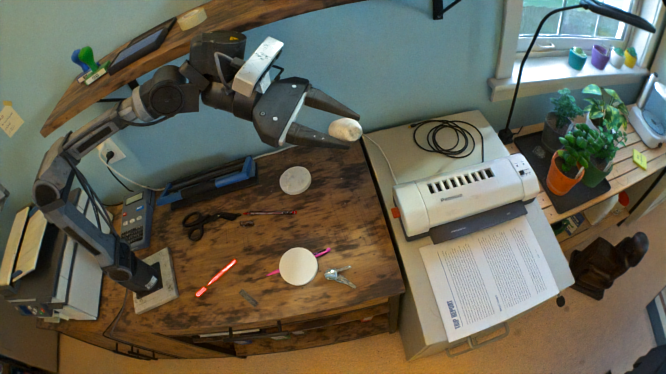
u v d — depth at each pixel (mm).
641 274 924
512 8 556
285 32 593
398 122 865
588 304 982
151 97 338
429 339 521
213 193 803
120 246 572
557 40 738
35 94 499
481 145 753
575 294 1035
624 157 713
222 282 655
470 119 813
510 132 832
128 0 432
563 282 502
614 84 775
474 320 518
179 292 658
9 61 385
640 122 706
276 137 365
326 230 682
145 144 755
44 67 457
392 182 744
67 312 576
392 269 601
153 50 388
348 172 762
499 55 685
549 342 961
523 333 1027
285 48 625
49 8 352
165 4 471
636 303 860
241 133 803
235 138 813
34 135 592
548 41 744
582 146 556
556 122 746
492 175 620
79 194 695
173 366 1233
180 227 770
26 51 396
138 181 863
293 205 738
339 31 611
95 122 340
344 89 745
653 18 482
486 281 556
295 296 608
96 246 483
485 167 627
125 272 550
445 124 819
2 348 789
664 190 778
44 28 382
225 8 423
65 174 341
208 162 865
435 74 738
